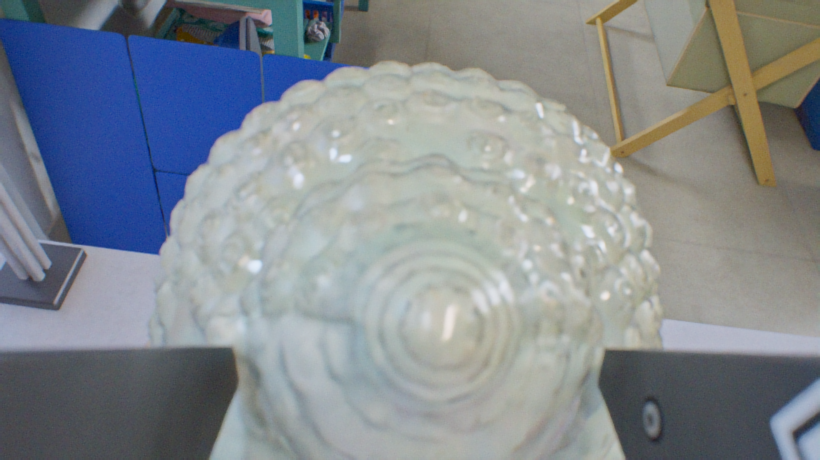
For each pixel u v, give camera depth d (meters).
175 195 1.286
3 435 0.057
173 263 0.160
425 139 0.154
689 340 0.543
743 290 1.603
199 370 0.111
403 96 0.165
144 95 1.123
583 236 0.149
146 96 1.124
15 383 0.059
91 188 1.288
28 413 0.061
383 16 2.223
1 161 1.147
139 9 1.628
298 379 0.110
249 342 0.123
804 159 1.986
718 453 0.080
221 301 0.141
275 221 0.141
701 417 0.085
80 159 1.236
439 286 0.089
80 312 0.491
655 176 1.845
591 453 0.151
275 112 0.169
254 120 0.169
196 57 1.064
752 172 1.912
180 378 0.102
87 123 1.174
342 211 0.118
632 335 0.150
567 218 0.152
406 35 2.162
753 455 0.071
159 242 1.386
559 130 0.172
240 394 0.137
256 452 0.144
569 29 2.315
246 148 0.159
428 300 0.087
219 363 0.122
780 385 0.066
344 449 0.108
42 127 1.187
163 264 0.171
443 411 0.097
